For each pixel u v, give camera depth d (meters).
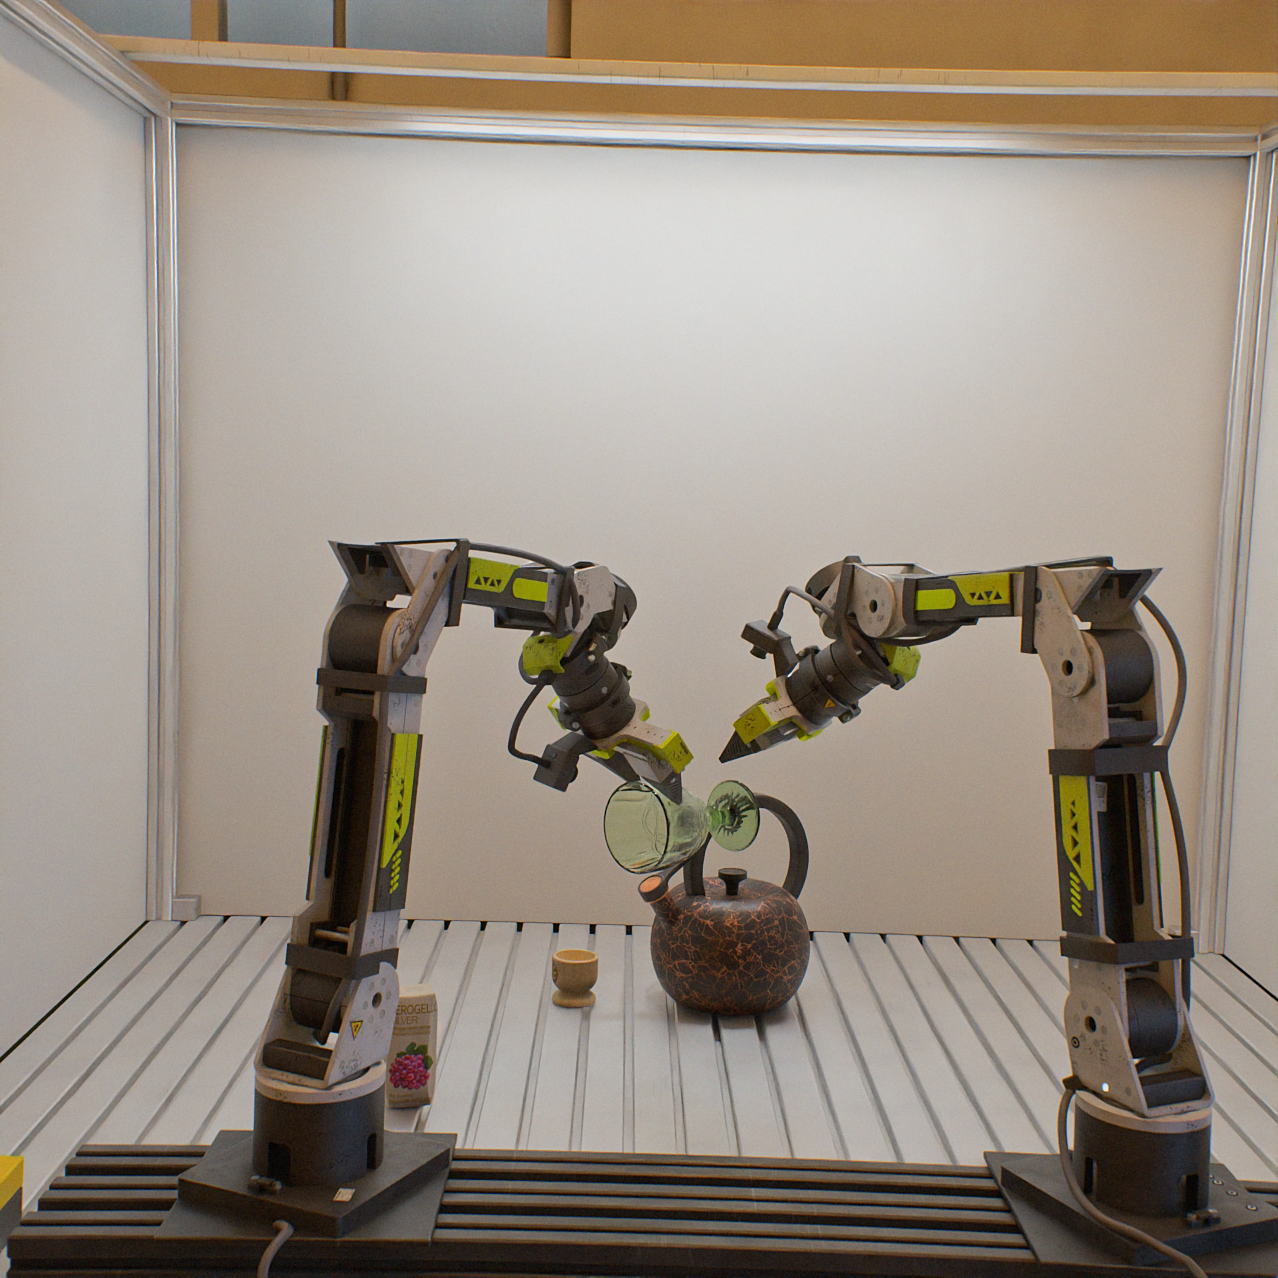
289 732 2.166
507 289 2.111
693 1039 1.774
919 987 1.979
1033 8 2.787
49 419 1.749
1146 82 1.877
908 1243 1.253
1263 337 2.093
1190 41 2.789
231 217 2.100
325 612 2.151
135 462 2.047
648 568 2.147
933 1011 1.895
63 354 1.787
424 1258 1.227
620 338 2.118
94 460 1.894
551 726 2.168
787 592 1.617
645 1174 1.344
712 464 2.134
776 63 2.802
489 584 1.378
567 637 1.538
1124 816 1.336
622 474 2.135
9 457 1.642
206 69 2.818
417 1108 1.569
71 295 1.808
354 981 1.272
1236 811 2.139
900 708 2.168
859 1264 1.229
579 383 2.123
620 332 2.117
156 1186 1.306
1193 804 2.183
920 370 2.124
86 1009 1.822
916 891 2.192
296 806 2.176
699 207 2.102
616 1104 1.591
